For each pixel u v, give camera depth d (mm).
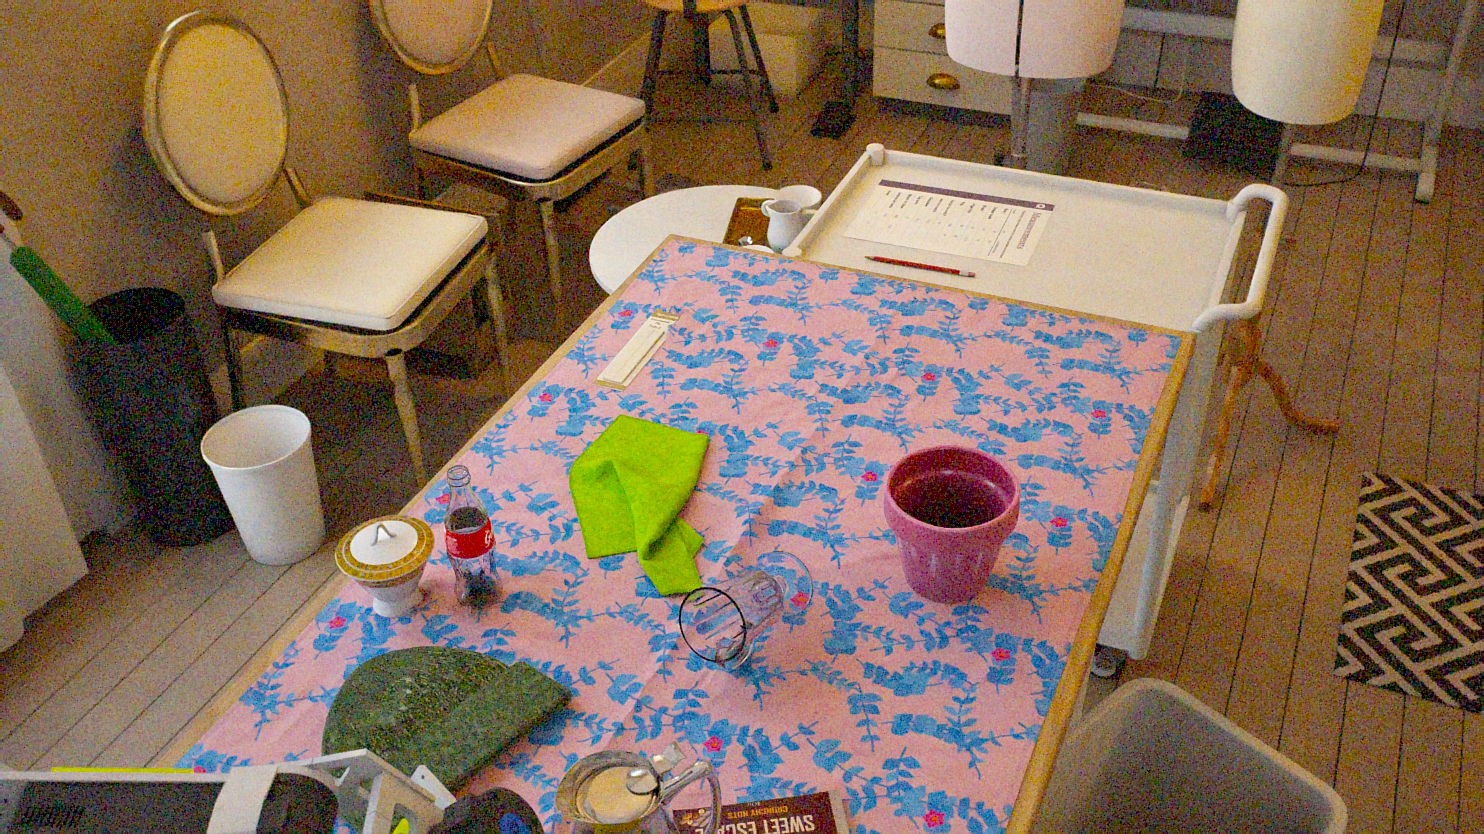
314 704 1423
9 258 2431
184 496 2725
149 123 2523
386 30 3111
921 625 1481
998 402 1796
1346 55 2281
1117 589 2421
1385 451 2899
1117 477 1666
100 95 2584
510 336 3335
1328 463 2876
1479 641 2457
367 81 3273
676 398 1829
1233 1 4166
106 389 2576
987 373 1849
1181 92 4306
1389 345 3207
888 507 1457
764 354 1904
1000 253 2197
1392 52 3594
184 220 2842
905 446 1729
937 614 1493
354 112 3254
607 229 2890
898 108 4305
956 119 4245
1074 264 2163
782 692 1413
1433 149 3885
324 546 2781
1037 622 1479
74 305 2471
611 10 4249
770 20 4588
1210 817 1765
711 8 3793
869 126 4243
